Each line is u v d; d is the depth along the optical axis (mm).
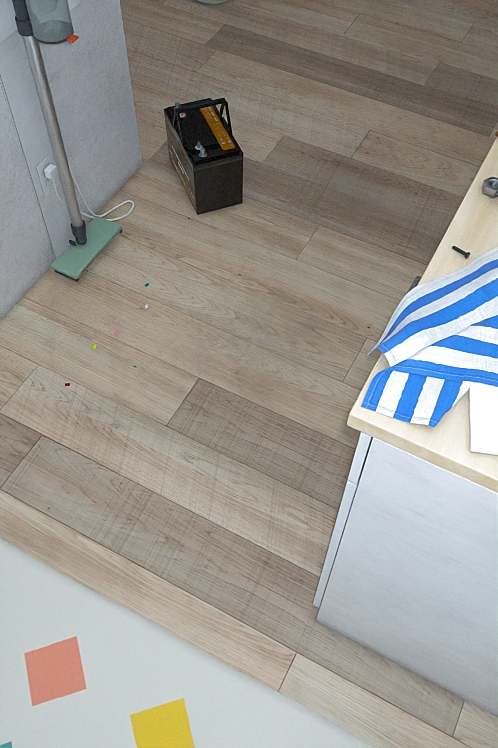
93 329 2149
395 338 983
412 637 1452
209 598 1704
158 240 2358
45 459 1904
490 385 962
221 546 1776
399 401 954
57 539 1780
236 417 1985
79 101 2097
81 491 1854
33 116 1929
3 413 1981
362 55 2966
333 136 2670
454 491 961
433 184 2531
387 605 1387
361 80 2869
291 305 2211
